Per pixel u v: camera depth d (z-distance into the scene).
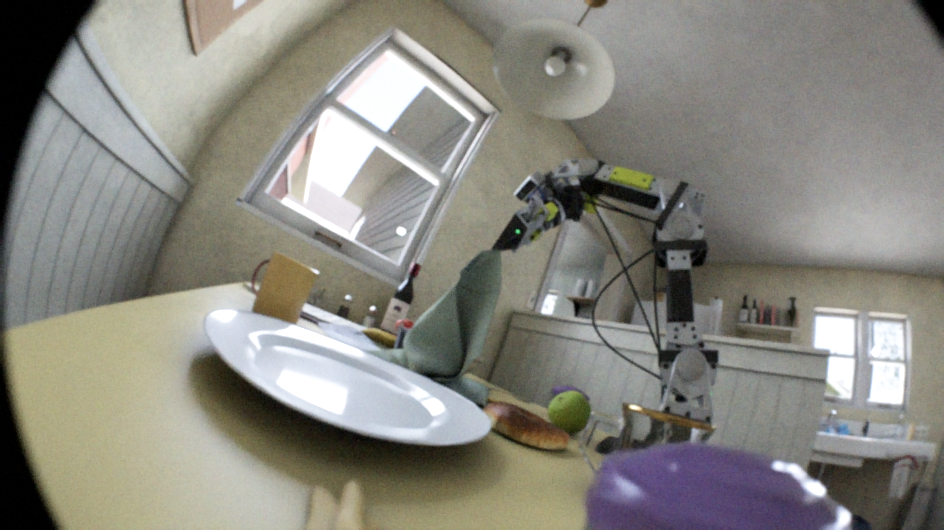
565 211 0.549
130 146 0.158
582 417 0.386
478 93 1.231
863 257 1.146
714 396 0.685
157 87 0.163
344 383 0.223
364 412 0.179
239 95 0.532
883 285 1.020
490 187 1.334
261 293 0.304
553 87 0.725
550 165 1.615
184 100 0.283
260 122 0.633
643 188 0.464
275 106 0.655
